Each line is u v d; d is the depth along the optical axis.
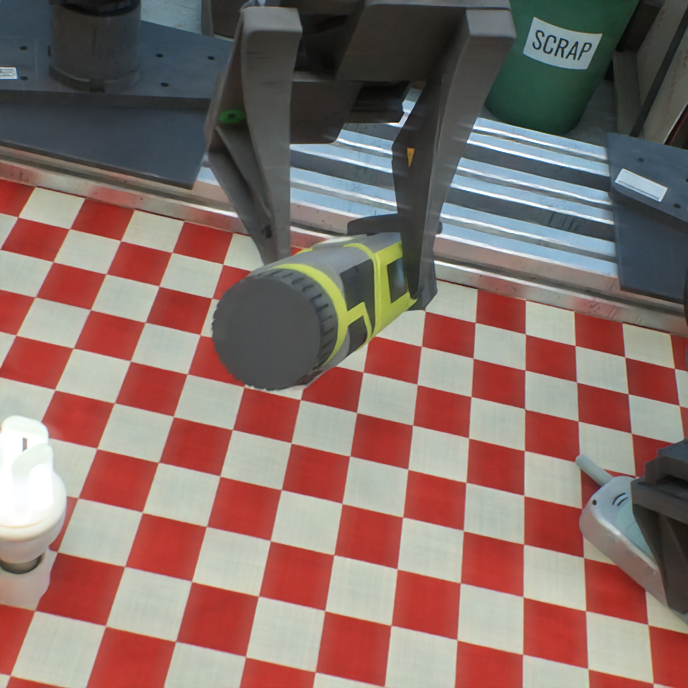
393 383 0.717
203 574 0.589
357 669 0.567
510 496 0.668
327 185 0.788
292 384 0.360
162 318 0.720
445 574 0.619
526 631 0.602
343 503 0.640
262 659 0.561
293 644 0.570
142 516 0.608
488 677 0.578
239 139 0.464
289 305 0.356
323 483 0.648
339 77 0.454
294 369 0.359
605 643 0.606
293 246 0.796
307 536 0.619
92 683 0.535
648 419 0.738
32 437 0.494
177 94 0.805
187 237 0.781
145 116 0.796
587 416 0.729
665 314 0.795
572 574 0.635
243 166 0.459
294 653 0.566
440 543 0.633
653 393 0.757
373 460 0.668
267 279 0.356
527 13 2.249
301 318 0.355
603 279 0.779
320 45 0.456
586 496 0.679
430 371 0.731
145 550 0.593
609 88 2.635
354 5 0.421
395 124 0.862
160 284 0.742
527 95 2.358
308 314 0.355
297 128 0.487
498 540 0.642
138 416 0.658
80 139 0.762
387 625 0.588
